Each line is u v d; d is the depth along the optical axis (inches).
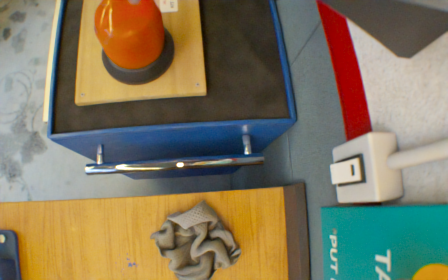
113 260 20.98
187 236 20.80
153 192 56.97
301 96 18.57
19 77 60.08
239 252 20.26
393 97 9.29
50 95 19.68
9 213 21.34
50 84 19.79
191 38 19.88
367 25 6.39
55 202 21.48
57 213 21.37
